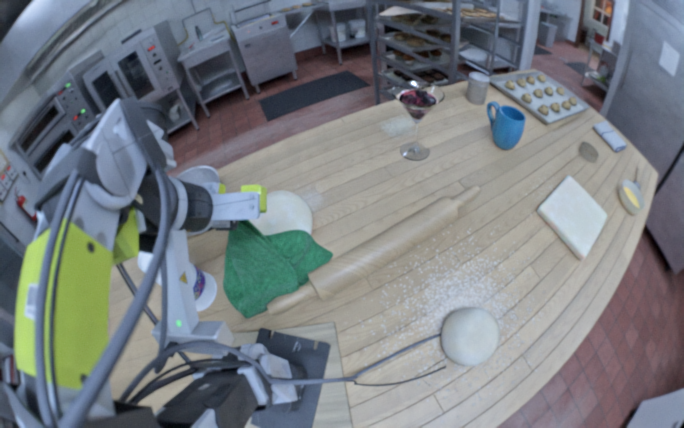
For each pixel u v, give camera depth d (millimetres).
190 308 206
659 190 785
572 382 753
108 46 1915
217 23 2531
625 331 755
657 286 769
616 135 574
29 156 1361
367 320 417
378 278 462
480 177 568
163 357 136
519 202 508
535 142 619
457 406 298
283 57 2716
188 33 2470
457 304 406
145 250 188
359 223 539
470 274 435
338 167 647
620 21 2045
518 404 268
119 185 112
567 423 605
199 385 182
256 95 2971
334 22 2663
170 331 195
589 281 355
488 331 316
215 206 264
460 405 298
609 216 424
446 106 762
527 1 681
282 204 510
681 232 564
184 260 217
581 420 568
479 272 433
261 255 417
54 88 1217
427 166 610
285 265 436
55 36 1190
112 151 108
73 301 63
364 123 747
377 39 1284
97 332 71
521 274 411
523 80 796
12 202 1066
